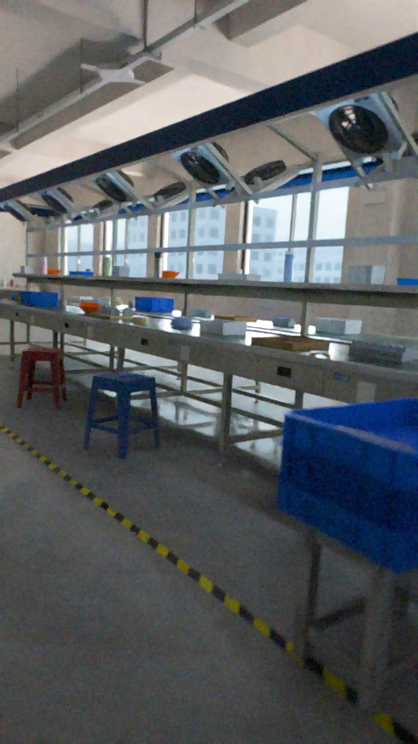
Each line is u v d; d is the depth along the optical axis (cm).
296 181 439.0
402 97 629.3
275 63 523.2
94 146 1025.7
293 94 259.9
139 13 435.8
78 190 1399.3
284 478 150.6
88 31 430.7
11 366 635.2
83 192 1376.2
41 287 1612.5
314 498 138.9
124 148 392.1
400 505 120.3
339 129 272.7
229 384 315.9
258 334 355.9
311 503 143.3
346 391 233.7
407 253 661.2
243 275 365.8
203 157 358.4
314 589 153.4
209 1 471.1
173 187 509.5
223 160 359.0
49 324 503.5
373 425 171.9
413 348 250.7
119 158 398.5
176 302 1066.6
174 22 454.8
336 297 324.1
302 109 256.2
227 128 299.8
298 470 147.0
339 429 133.6
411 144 263.5
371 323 679.1
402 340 371.0
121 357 420.2
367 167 384.7
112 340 404.6
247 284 358.3
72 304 637.3
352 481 128.3
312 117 768.9
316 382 246.7
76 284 620.9
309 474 142.6
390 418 176.1
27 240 742.2
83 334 445.0
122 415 325.2
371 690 134.8
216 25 478.8
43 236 1592.7
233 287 399.6
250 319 504.5
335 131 280.8
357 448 129.7
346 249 733.5
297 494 144.1
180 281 420.1
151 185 1117.8
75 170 460.1
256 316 883.6
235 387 493.6
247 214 900.6
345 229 733.2
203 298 995.5
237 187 410.7
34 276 673.4
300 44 537.7
